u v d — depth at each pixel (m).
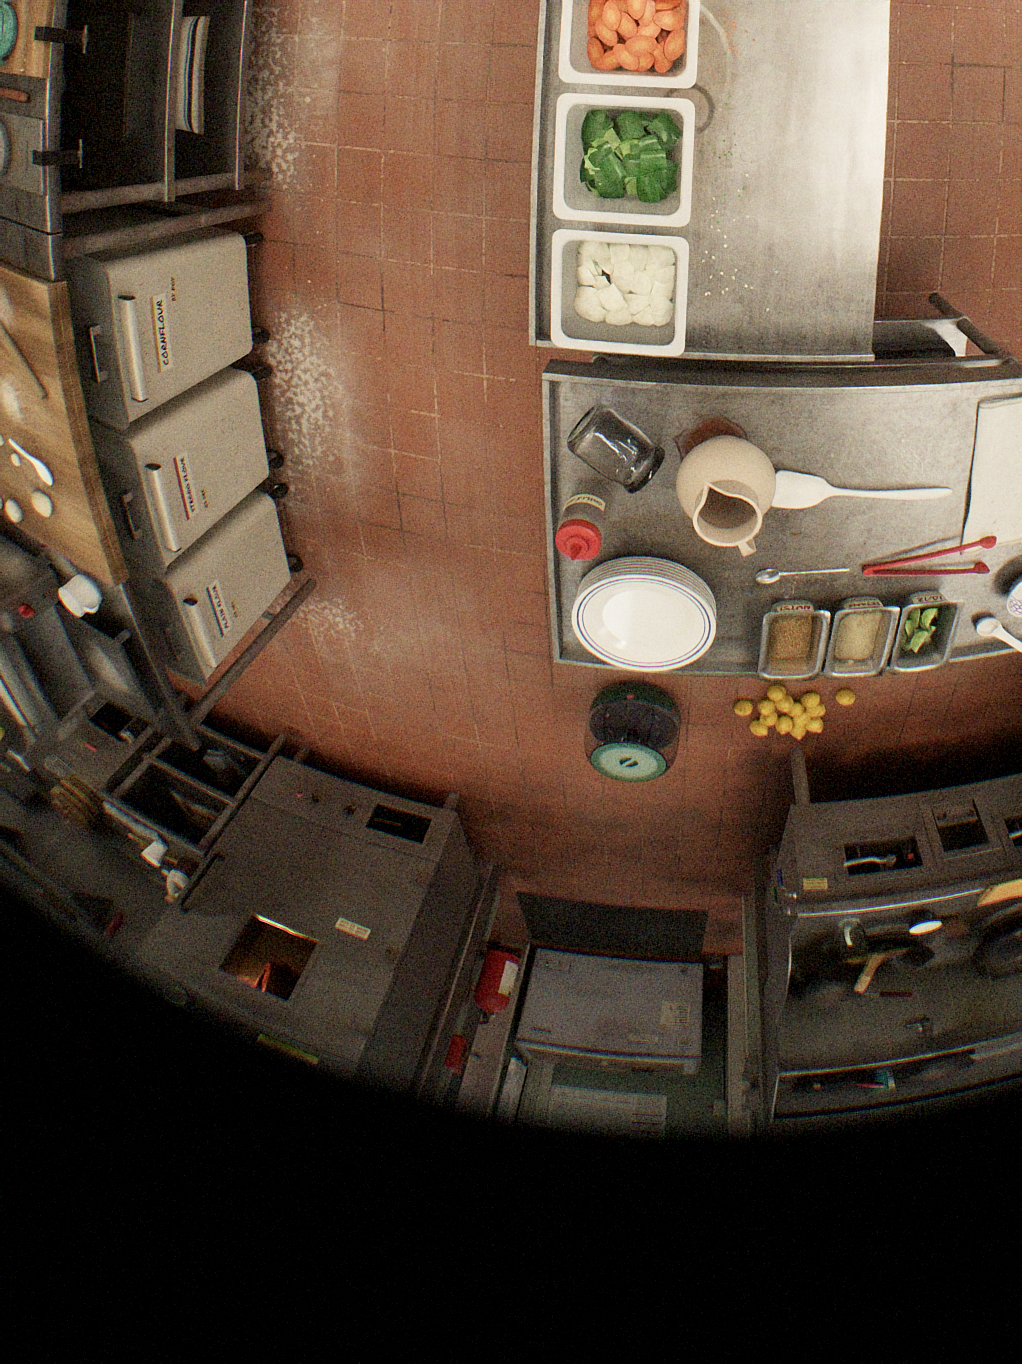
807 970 0.811
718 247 0.959
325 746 1.647
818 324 0.948
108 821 0.821
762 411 0.948
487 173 1.826
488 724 1.671
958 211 1.799
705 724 1.670
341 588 1.723
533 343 0.930
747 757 1.650
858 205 0.960
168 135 1.351
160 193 1.318
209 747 1.444
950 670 1.671
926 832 1.142
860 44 0.976
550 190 0.968
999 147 1.810
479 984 0.806
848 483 0.936
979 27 1.835
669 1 0.947
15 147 0.928
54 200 0.954
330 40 1.859
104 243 1.111
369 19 1.862
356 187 1.827
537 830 1.609
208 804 1.121
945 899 0.831
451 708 1.677
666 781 1.641
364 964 0.584
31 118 0.933
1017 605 0.887
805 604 0.892
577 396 0.954
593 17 0.952
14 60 0.935
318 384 1.783
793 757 1.592
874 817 1.246
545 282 0.958
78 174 1.340
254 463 1.576
